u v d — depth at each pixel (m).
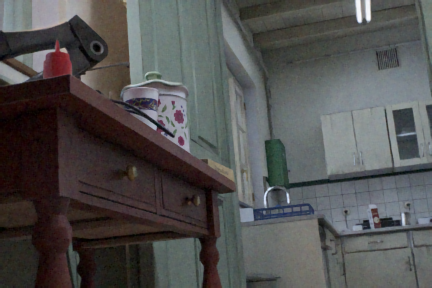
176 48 2.374
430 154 5.708
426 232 5.364
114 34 2.523
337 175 5.983
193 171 1.422
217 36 3.152
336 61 6.463
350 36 6.477
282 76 6.590
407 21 6.236
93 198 0.994
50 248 0.848
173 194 1.393
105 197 1.040
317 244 3.924
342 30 6.004
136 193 1.172
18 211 1.130
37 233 0.850
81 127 0.994
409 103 5.873
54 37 1.444
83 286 1.733
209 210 1.670
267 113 6.493
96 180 1.007
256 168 5.842
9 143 0.912
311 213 4.142
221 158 2.770
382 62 6.327
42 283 0.835
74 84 0.841
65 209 0.877
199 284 2.228
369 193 6.101
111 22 2.509
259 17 5.578
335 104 6.372
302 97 6.483
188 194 1.509
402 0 5.754
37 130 0.880
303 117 6.436
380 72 6.313
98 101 0.911
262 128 6.017
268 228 4.030
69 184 0.882
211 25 2.934
